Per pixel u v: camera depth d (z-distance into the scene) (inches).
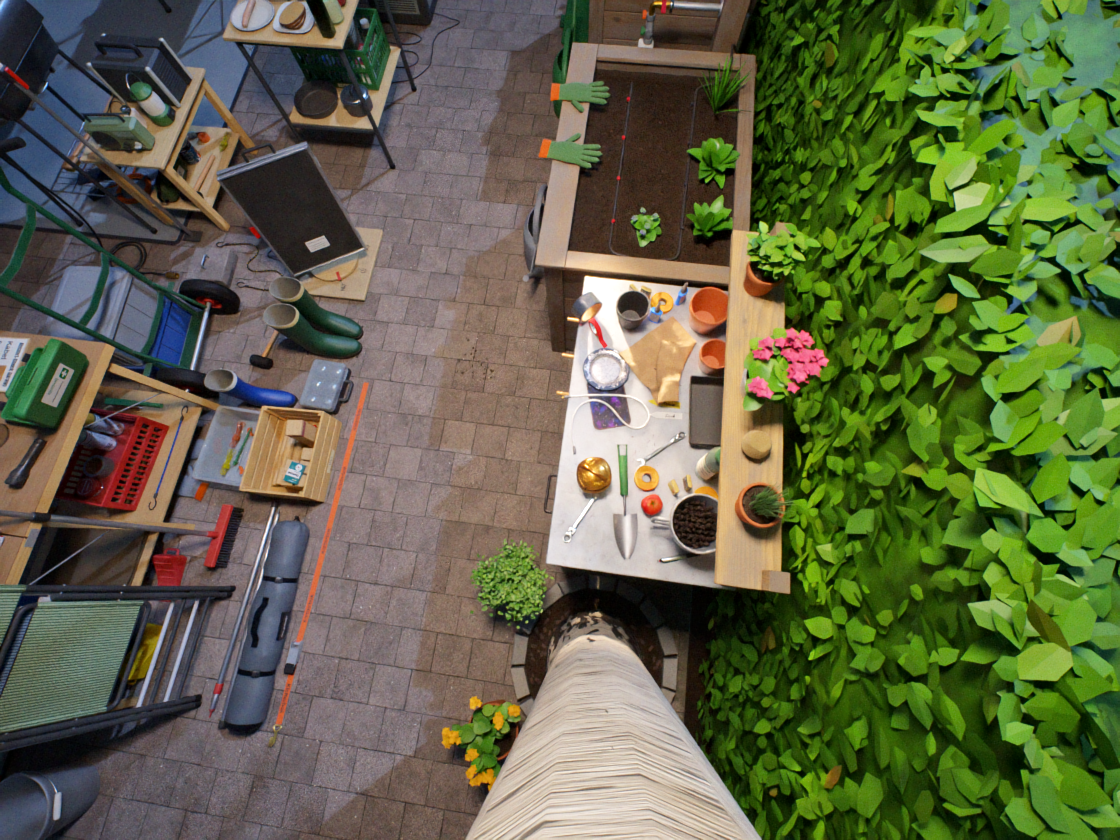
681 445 61.29
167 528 81.11
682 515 54.35
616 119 81.34
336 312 105.89
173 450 91.13
